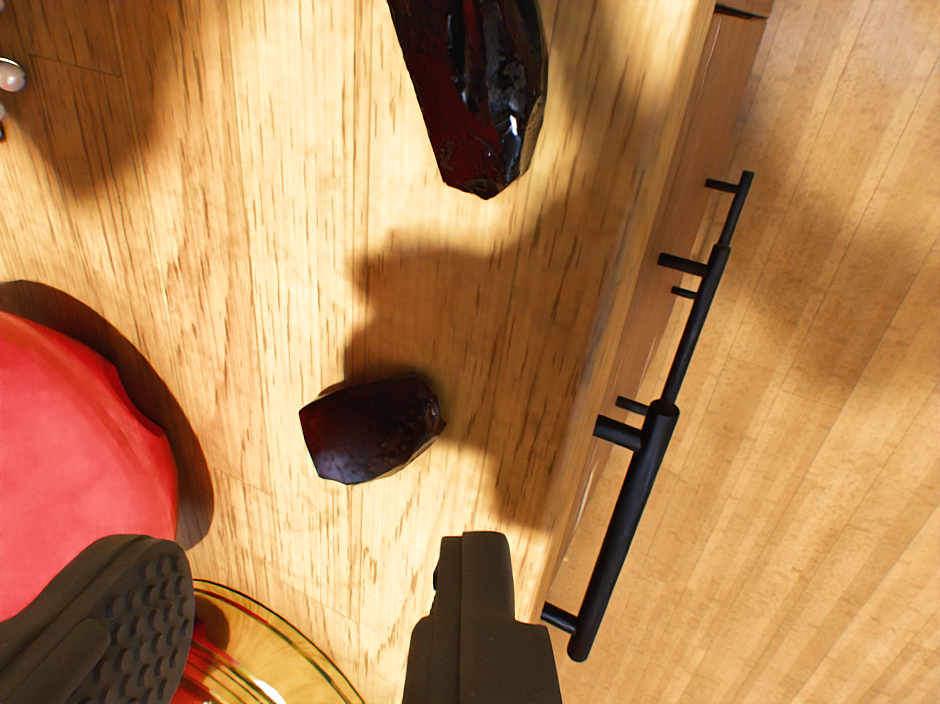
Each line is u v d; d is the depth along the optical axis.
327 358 0.174
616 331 0.146
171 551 0.095
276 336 0.180
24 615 0.073
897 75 0.745
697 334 0.433
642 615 1.349
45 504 0.172
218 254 0.175
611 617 1.396
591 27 0.106
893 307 0.859
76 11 0.157
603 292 0.127
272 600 0.256
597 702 1.559
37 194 0.201
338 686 0.253
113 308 0.211
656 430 0.231
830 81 0.777
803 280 0.896
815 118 0.801
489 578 0.081
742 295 0.944
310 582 0.235
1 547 0.162
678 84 0.109
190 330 0.197
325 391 0.181
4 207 0.213
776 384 0.983
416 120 0.129
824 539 1.068
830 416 0.967
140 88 0.159
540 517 0.165
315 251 0.158
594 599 0.288
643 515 1.223
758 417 1.022
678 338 1.022
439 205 0.135
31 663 0.066
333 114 0.137
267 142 0.149
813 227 0.859
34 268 0.222
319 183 0.147
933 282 0.824
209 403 0.211
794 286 0.905
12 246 0.222
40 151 0.190
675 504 1.176
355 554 0.213
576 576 1.387
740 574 1.182
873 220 0.823
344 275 0.157
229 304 0.183
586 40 0.107
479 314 0.144
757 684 1.289
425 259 0.143
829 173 0.822
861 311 0.880
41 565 0.170
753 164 0.857
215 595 0.265
